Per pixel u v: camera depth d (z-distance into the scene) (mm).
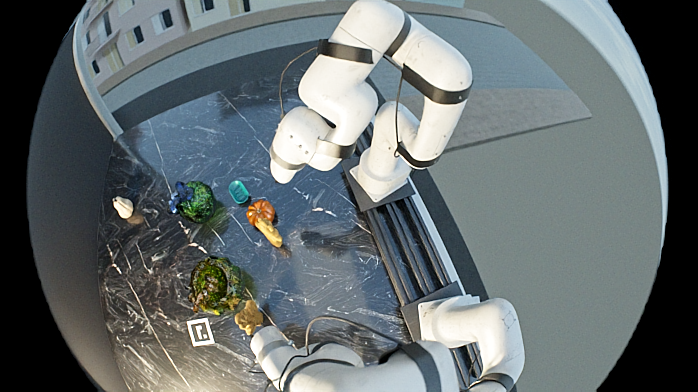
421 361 198
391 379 177
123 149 805
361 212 725
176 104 2157
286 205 723
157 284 562
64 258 309
